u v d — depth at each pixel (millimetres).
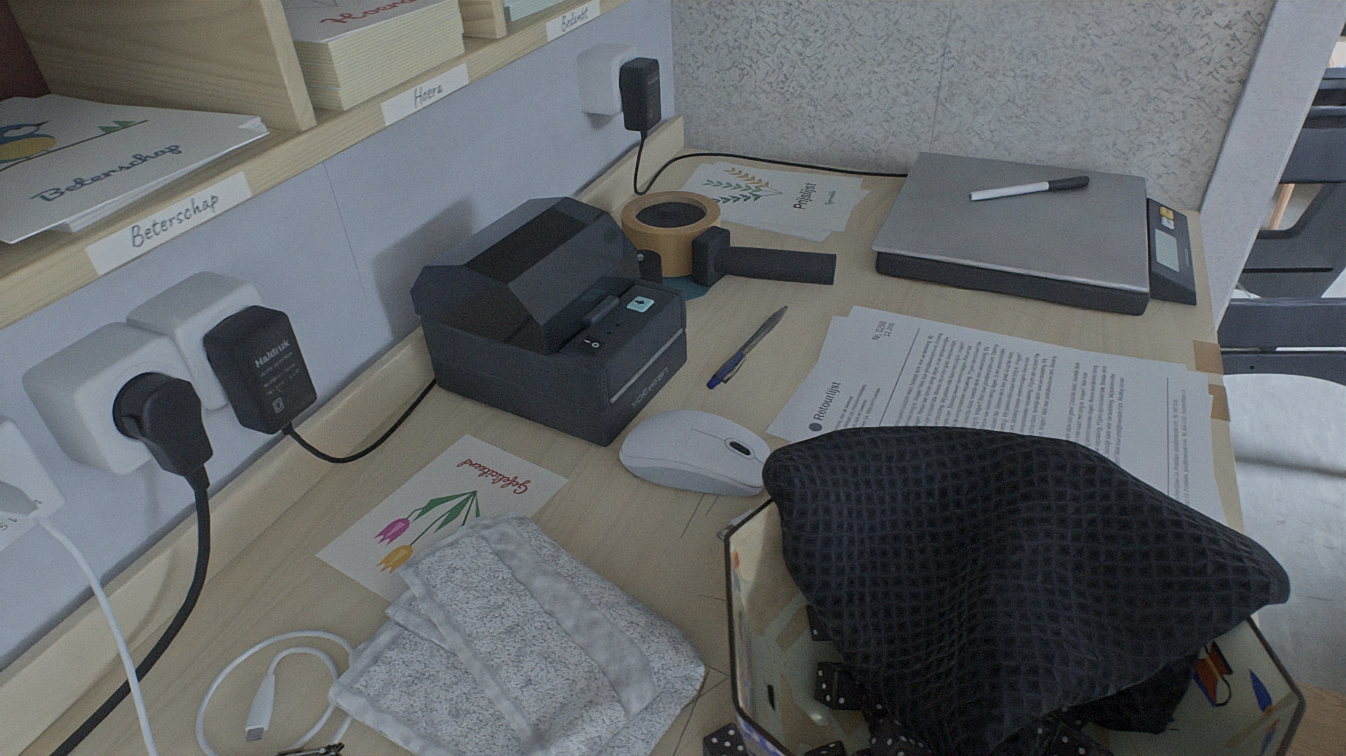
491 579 512
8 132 357
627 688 437
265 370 497
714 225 846
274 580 555
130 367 453
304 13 415
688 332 776
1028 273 769
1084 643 375
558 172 904
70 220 290
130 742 465
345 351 662
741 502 596
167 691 490
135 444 464
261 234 565
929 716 380
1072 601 392
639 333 638
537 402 651
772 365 728
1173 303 782
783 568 454
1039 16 911
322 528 592
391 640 490
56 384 435
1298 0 805
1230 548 383
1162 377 689
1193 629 368
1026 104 966
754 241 917
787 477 423
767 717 412
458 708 454
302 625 525
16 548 460
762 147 1129
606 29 934
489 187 793
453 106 720
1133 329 750
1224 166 909
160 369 469
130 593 503
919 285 827
